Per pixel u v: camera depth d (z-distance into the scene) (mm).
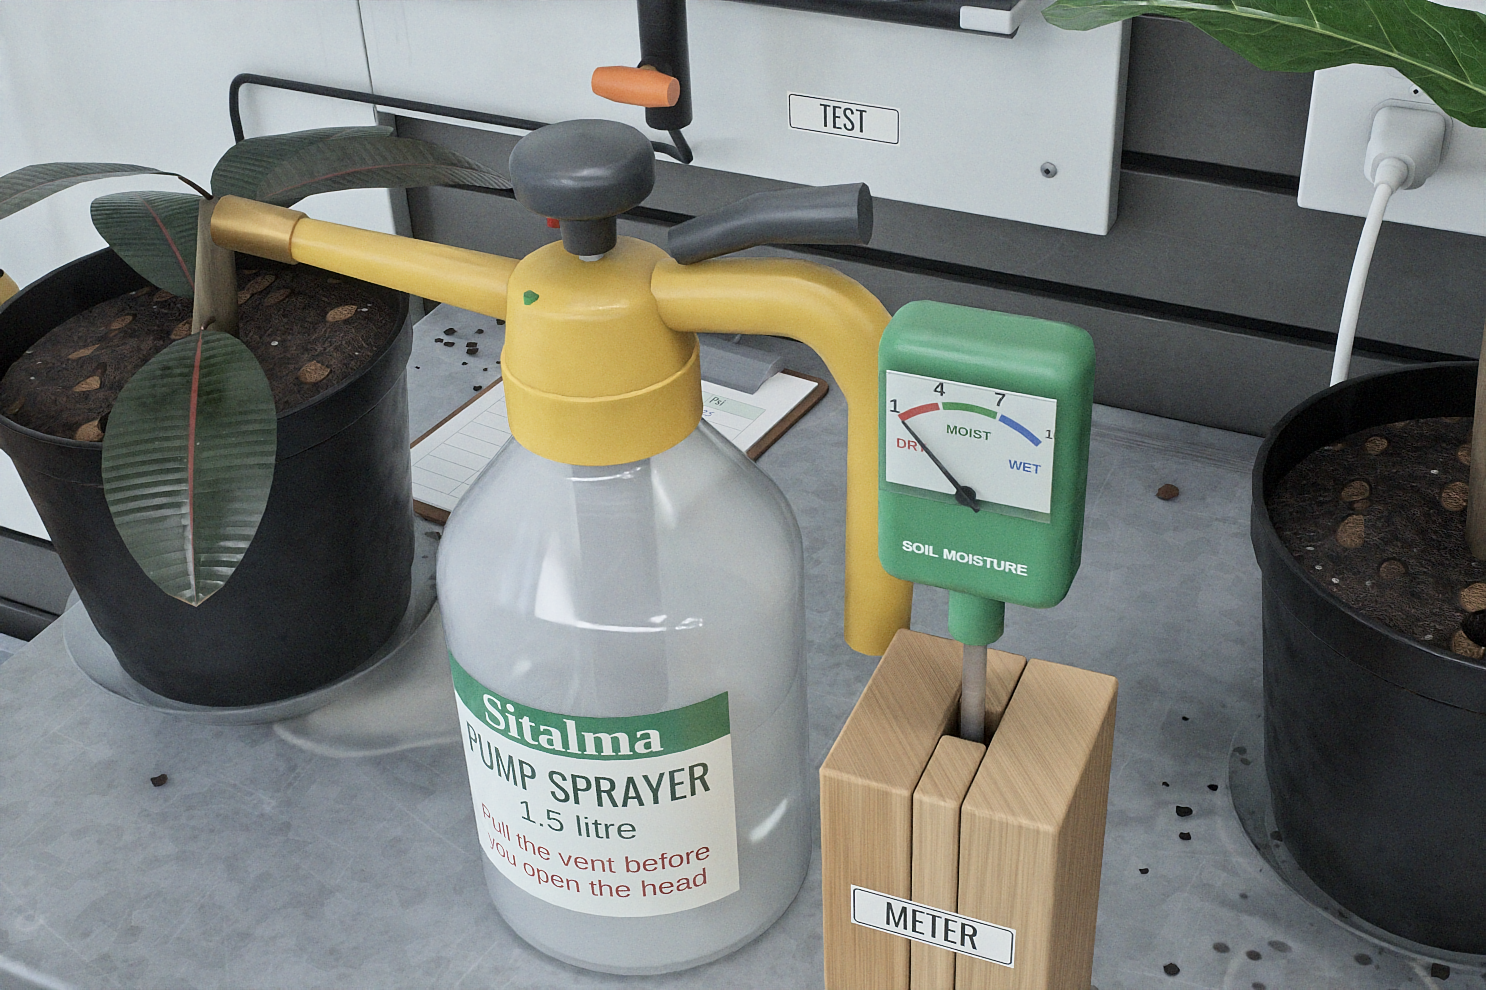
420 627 847
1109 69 861
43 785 772
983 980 563
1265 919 686
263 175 771
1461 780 595
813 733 778
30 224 1251
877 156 939
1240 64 852
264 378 695
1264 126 862
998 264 963
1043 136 894
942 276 984
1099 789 575
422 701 805
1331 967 667
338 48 1055
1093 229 908
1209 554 866
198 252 727
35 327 791
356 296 806
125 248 765
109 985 684
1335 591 616
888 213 975
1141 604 838
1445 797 603
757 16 927
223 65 1100
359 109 1072
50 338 794
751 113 958
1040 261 951
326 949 694
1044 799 528
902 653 582
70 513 724
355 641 794
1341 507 654
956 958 563
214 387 696
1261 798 737
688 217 1043
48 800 765
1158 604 838
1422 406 693
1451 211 808
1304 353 914
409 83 1046
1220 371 939
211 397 693
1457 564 623
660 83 878
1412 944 674
